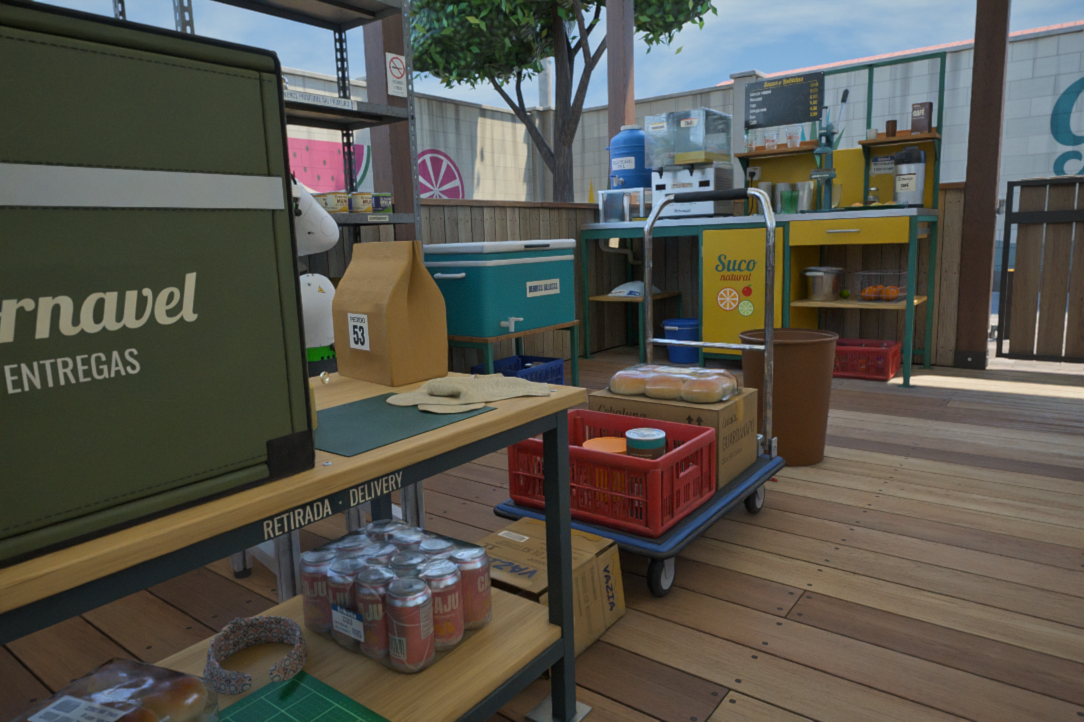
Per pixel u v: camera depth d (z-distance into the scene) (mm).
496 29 8463
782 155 4214
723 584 1591
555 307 3474
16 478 537
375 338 1174
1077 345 3610
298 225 1488
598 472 1528
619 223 4287
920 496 2064
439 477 2385
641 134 4422
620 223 4283
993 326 3797
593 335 4773
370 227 3225
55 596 550
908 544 1757
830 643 1350
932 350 3947
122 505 602
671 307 4886
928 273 3831
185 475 640
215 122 639
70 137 550
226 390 665
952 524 1868
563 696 1146
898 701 1179
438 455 874
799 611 1467
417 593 1005
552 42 9755
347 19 2889
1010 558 1665
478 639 1101
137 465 606
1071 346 3625
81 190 557
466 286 3132
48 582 532
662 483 1459
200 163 631
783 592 1546
